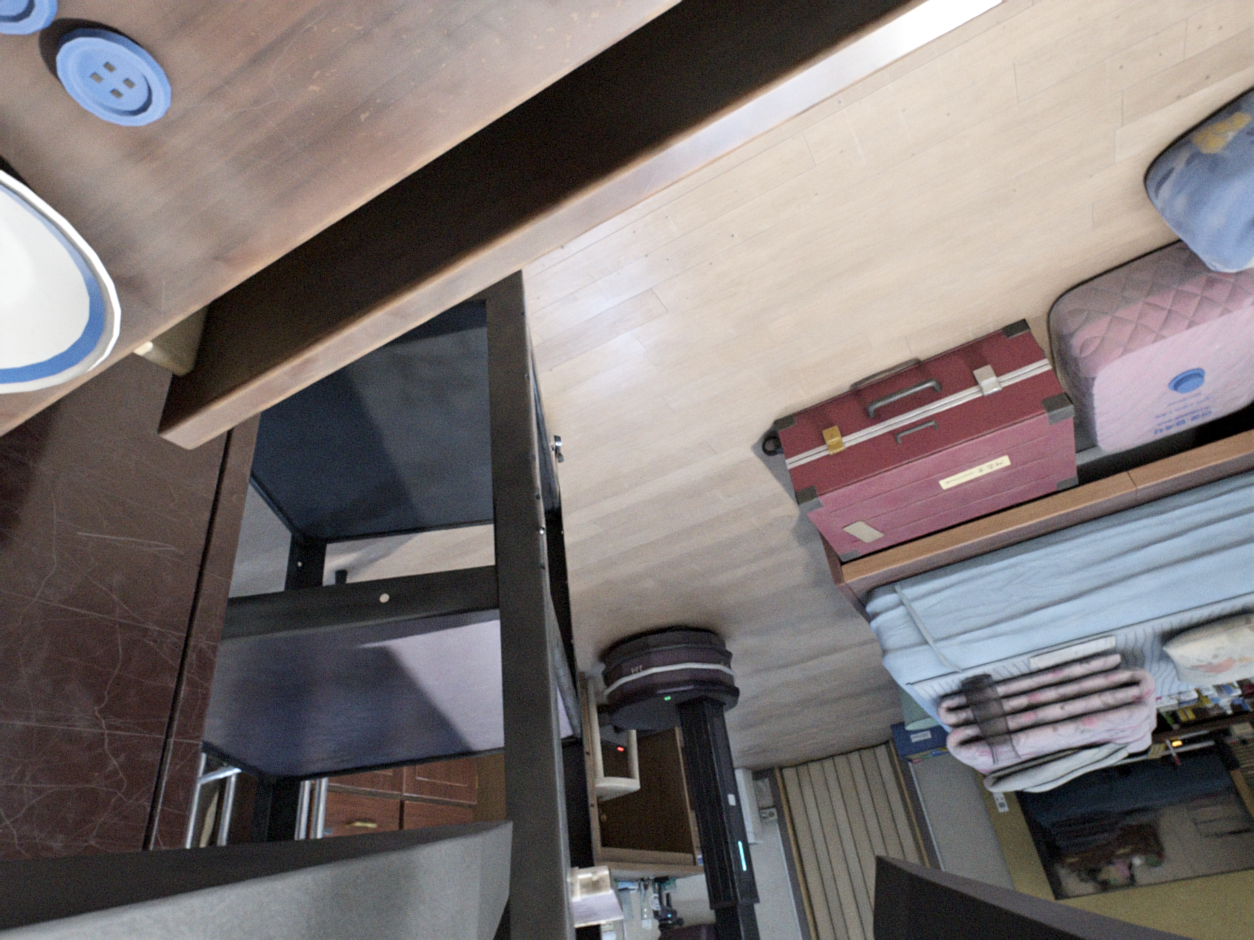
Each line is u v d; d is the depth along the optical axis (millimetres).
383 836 77
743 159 1199
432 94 208
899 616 1990
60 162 210
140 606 377
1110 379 1502
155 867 52
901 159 1240
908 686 1967
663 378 1626
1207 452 1733
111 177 216
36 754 316
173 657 383
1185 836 3938
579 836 1314
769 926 5052
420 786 2339
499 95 211
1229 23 1118
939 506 1788
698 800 2614
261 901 52
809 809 5329
